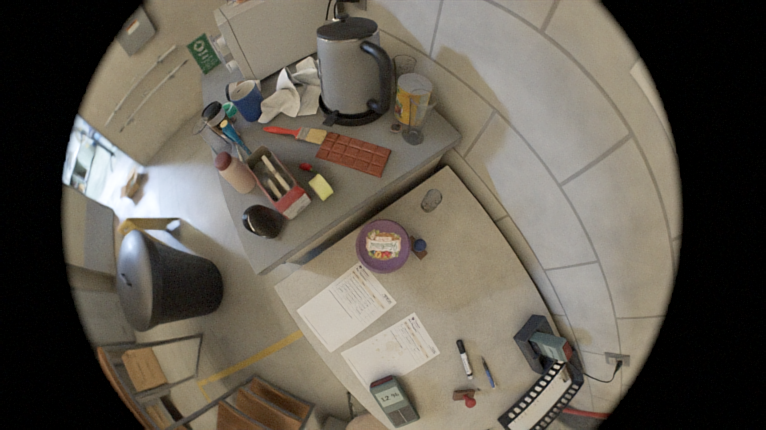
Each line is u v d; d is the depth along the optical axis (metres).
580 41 0.105
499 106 0.332
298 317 0.473
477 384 0.405
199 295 0.912
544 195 0.348
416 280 0.501
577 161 0.234
